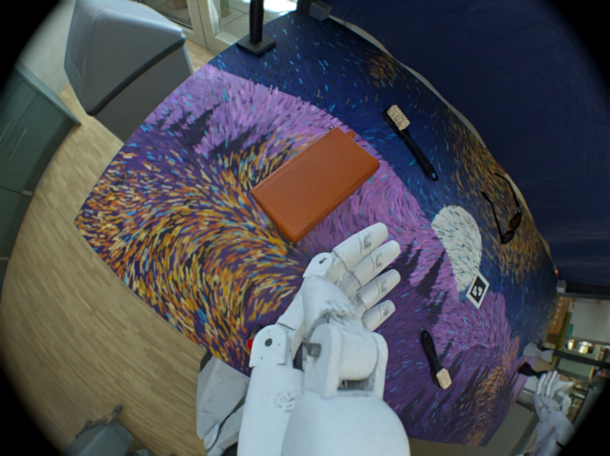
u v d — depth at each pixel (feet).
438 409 1.210
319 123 1.195
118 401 2.618
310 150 1.120
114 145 3.084
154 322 3.028
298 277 1.101
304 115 1.182
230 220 1.060
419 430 1.167
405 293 1.210
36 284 2.412
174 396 2.927
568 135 0.782
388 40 1.297
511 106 1.069
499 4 0.538
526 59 0.697
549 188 1.251
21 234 2.362
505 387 1.400
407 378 1.174
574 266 1.426
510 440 1.397
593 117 0.519
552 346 5.463
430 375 1.211
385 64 1.353
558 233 1.397
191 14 2.684
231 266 1.043
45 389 2.030
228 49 1.130
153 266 0.962
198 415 1.954
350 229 1.174
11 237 2.129
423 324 1.222
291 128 1.161
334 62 1.264
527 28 0.524
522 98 0.948
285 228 1.010
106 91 1.270
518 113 1.054
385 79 1.332
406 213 1.253
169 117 1.031
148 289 0.945
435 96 1.423
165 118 1.026
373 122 1.268
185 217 1.017
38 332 2.272
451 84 1.286
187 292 0.988
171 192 1.011
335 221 1.162
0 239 1.715
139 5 1.188
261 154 1.117
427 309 1.235
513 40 0.662
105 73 1.117
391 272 0.439
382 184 1.237
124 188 0.955
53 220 2.666
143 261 0.952
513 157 1.340
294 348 0.277
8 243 2.060
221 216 1.053
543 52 0.564
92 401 2.433
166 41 1.372
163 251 0.980
